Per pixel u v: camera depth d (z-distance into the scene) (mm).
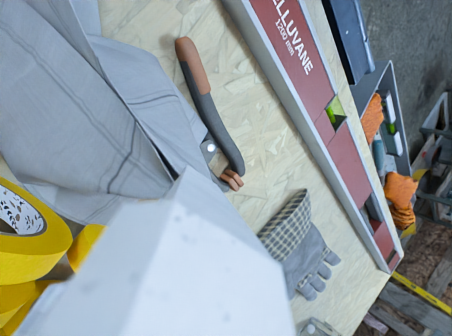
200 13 239
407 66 2211
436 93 2730
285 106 333
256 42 263
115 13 203
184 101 248
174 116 166
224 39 261
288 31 269
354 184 460
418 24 2089
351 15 389
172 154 113
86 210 238
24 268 137
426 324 2557
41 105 141
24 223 183
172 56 238
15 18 141
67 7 116
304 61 295
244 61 282
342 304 705
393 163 835
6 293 158
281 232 397
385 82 608
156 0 216
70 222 236
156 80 183
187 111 250
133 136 112
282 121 345
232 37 265
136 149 114
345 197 468
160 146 107
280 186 388
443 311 2573
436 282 2683
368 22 1734
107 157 123
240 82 288
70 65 132
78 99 131
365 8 1671
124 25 209
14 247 132
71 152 131
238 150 294
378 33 1834
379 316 2366
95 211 243
